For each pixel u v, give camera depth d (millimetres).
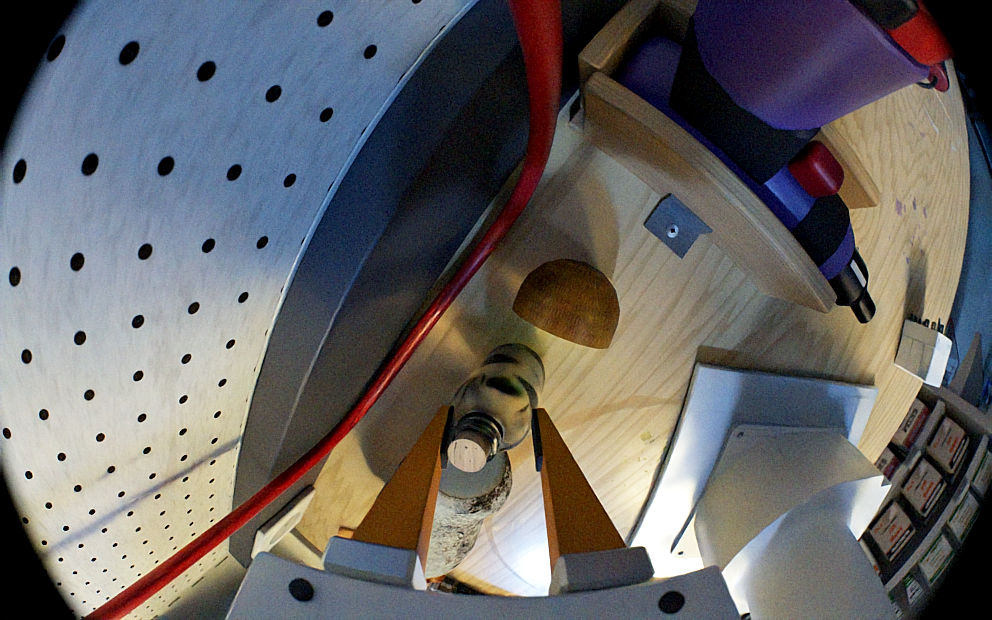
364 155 118
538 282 166
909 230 128
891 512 395
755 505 141
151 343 73
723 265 185
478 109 114
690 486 202
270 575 50
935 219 109
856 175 93
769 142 87
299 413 157
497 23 98
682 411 202
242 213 88
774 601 88
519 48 101
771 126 78
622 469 220
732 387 186
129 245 51
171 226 63
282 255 121
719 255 185
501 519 249
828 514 106
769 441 176
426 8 86
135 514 78
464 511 171
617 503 225
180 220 65
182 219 66
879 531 400
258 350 142
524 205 181
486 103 115
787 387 176
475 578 271
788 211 119
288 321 139
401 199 118
